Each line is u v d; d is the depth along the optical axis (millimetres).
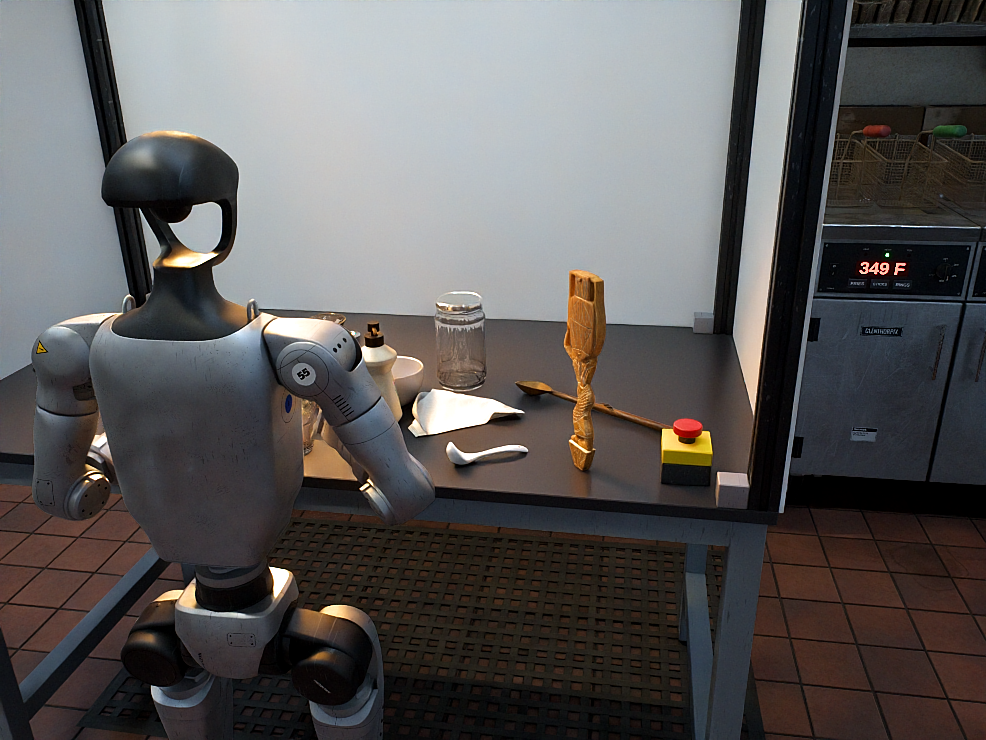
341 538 2488
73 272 1756
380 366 1303
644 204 1701
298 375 869
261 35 1709
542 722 1814
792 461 2490
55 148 1683
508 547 2429
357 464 988
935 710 1834
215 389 858
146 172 790
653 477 1190
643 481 1180
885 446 2424
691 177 1664
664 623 2108
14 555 2443
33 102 1616
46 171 1661
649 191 1689
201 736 1164
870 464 2453
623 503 1134
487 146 1713
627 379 1523
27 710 1609
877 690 1892
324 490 1227
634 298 1780
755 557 1140
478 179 1742
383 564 2362
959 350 2284
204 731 1162
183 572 2231
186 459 899
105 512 2660
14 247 1587
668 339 1714
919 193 2576
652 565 2345
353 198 1807
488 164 1727
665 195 1687
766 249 1327
